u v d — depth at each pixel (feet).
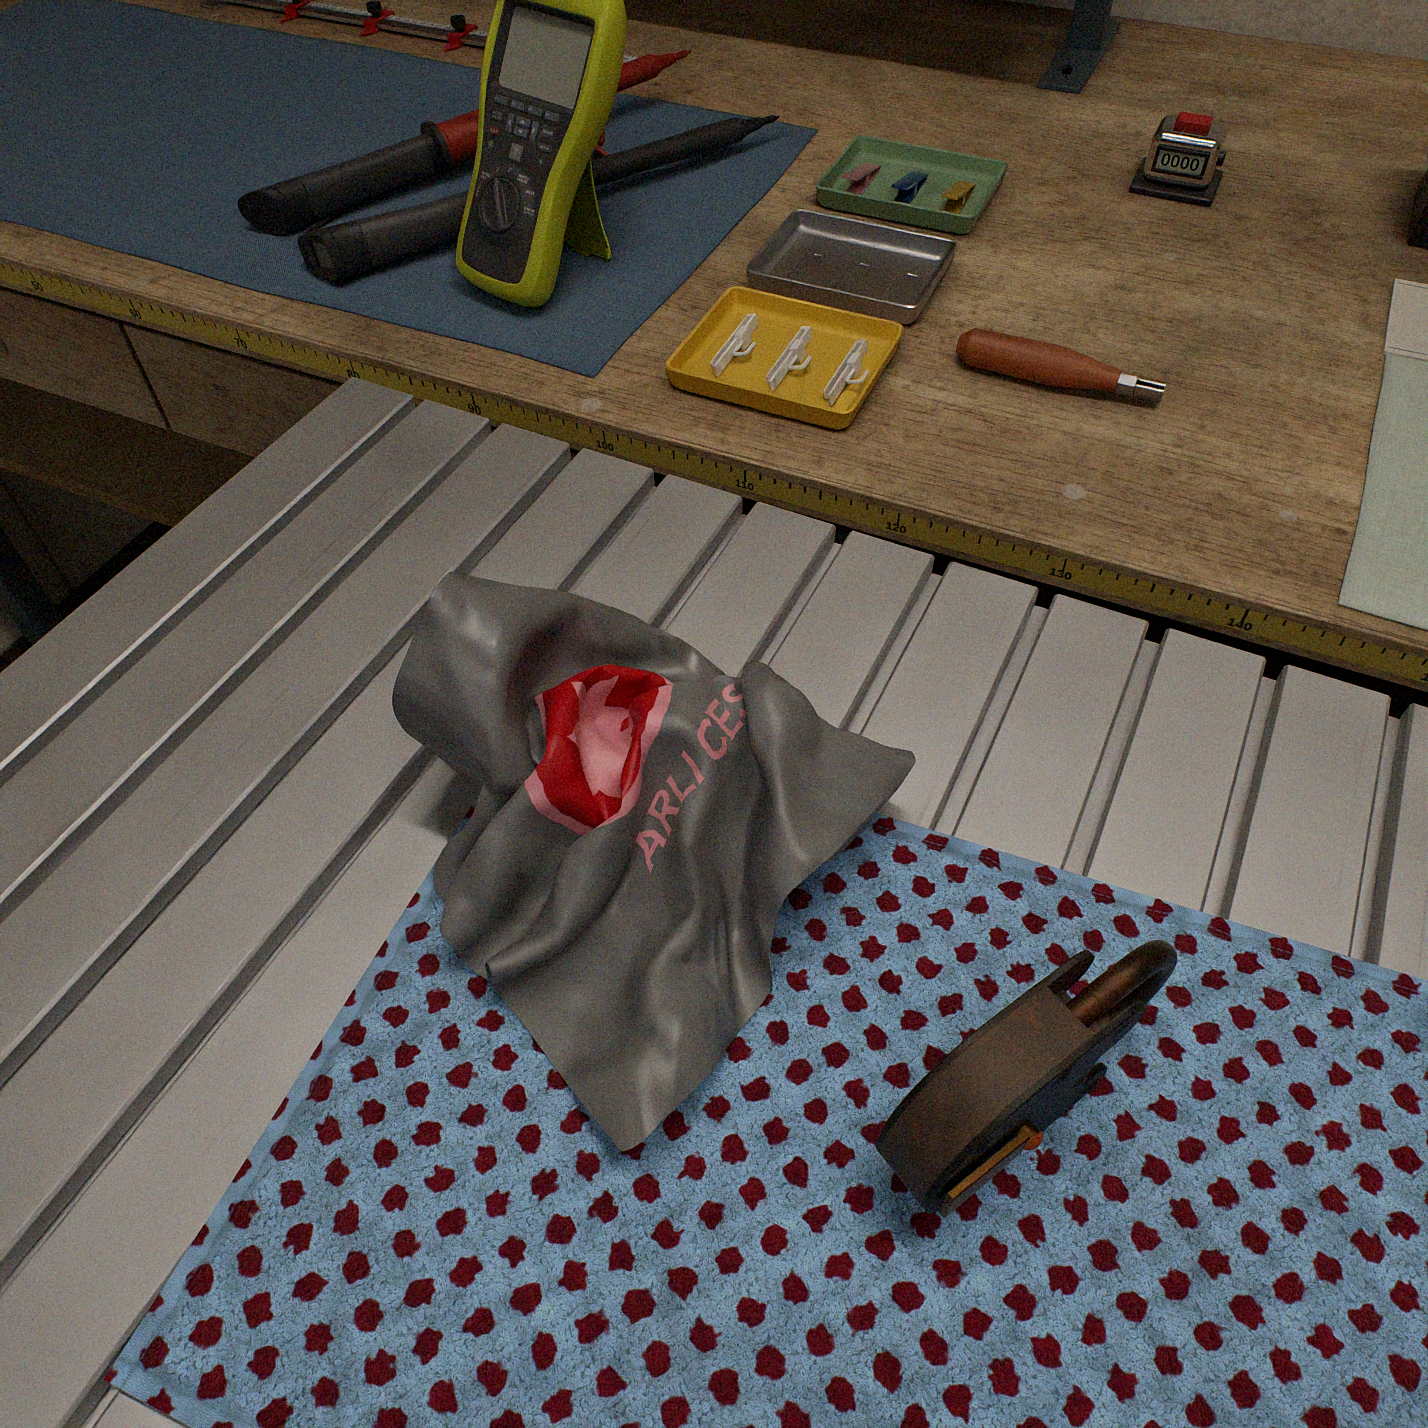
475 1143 1.263
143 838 1.547
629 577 1.858
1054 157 3.076
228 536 1.939
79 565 5.399
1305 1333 1.130
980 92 3.347
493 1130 1.272
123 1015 1.382
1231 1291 1.155
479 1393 1.109
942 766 1.602
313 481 2.030
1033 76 3.413
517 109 2.449
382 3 3.883
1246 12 3.581
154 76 3.514
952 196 2.794
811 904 1.449
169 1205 1.239
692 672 1.597
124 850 1.535
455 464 2.092
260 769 1.619
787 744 1.349
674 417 2.360
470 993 1.378
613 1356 1.127
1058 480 2.210
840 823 1.347
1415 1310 1.141
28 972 1.421
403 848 1.529
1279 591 2.006
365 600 1.834
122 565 5.617
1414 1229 1.190
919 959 1.397
